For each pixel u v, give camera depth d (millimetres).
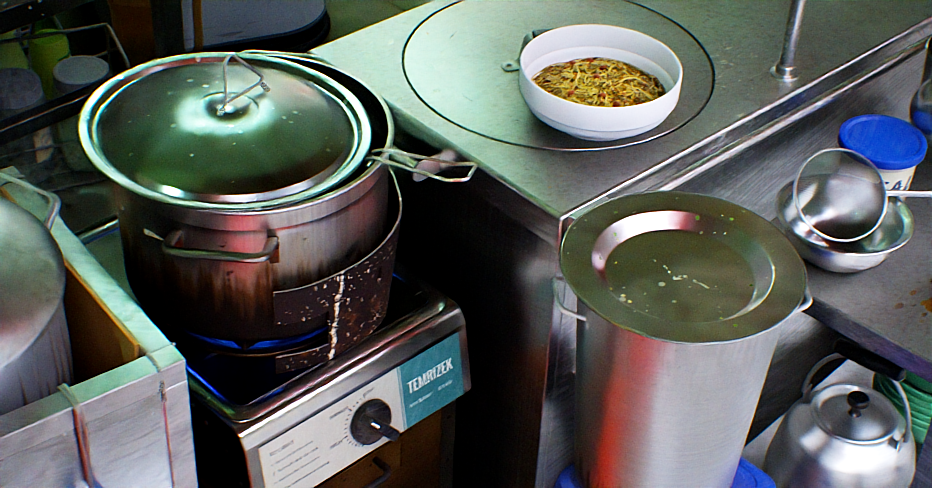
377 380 1610
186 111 1520
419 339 1641
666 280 1488
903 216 1692
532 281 1640
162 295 1539
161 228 1481
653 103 1603
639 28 1853
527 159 1627
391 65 1764
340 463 1615
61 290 1345
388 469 1679
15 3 1997
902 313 1641
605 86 1670
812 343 2157
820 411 1888
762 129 1700
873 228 1693
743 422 1525
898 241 1655
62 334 1379
